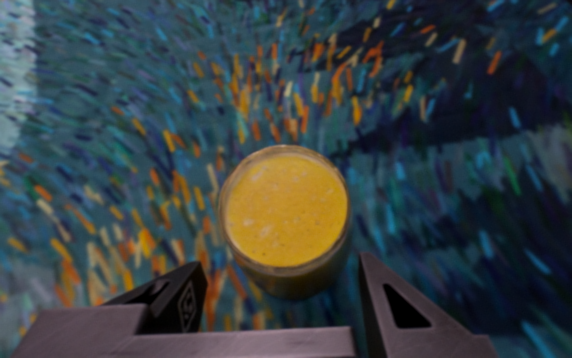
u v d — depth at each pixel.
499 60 0.314
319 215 0.158
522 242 0.237
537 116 0.283
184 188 0.283
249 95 0.324
